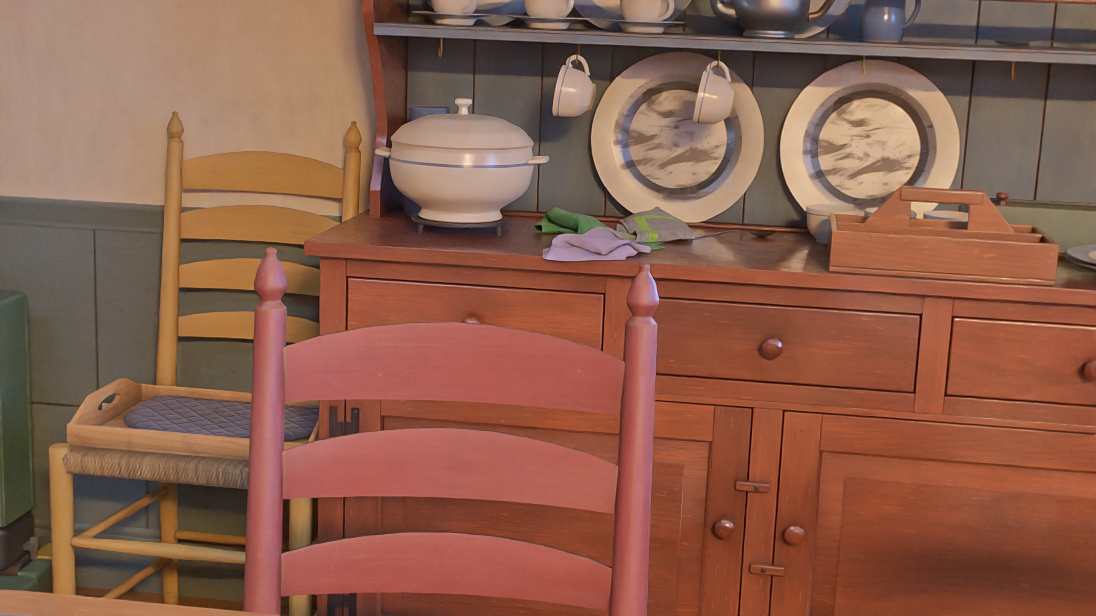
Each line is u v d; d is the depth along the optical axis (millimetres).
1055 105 2701
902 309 2355
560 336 2446
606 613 2531
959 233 2407
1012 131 2721
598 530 2504
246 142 2957
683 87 2786
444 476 1490
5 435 2941
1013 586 2417
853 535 2439
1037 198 2737
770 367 2405
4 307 2903
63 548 2661
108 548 2654
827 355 2387
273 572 1461
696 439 2447
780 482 2438
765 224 2820
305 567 1481
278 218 2941
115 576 3179
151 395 2948
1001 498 2391
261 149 2955
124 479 3139
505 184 2507
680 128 2796
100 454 2627
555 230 2628
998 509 2395
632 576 1449
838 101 2742
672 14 2728
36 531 3185
